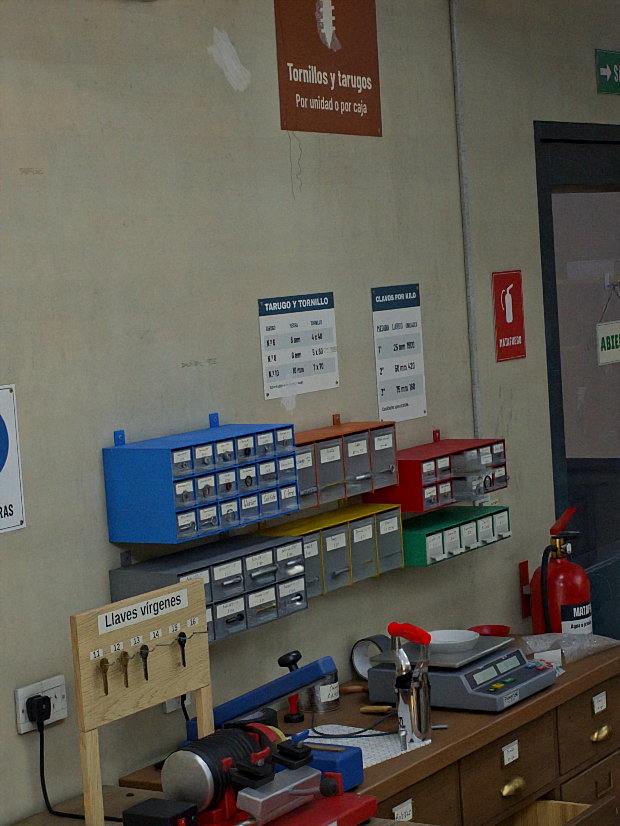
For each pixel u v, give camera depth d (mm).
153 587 3317
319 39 3963
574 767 3953
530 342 4778
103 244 3364
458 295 4463
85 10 3328
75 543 3292
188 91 3579
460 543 4151
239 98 3720
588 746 3999
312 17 3941
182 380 3555
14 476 3161
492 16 4621
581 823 3662
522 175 4749
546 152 4933
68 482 3278
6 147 3154
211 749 2950
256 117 3768
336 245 4014
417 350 4295
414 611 4276
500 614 4628
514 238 4709
